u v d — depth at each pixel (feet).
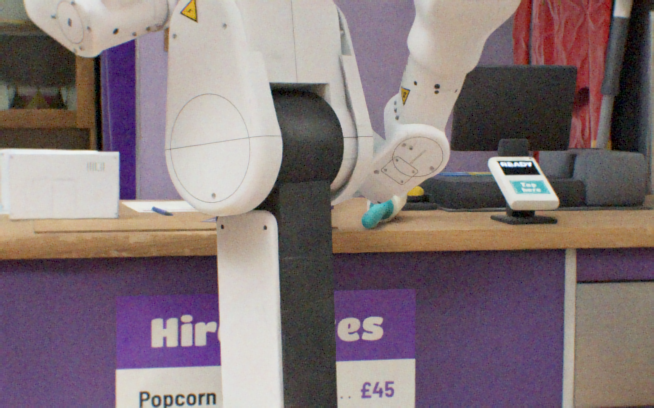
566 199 7.892
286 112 5.361
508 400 6.956
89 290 6.450
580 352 7.038
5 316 6.374
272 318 5.370
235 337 5.493
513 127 7.889
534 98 7.861
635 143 10.522
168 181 11.476
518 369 6.956
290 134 5.328
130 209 7.752
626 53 10.664
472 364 6.899
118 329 6.492
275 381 5.378
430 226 6.880
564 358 7.008
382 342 6.785
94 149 14.296
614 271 7.033
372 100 11.813
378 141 6.003
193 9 5.294
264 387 5.414
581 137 10.729
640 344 7.109
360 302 6.745
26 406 6.425
